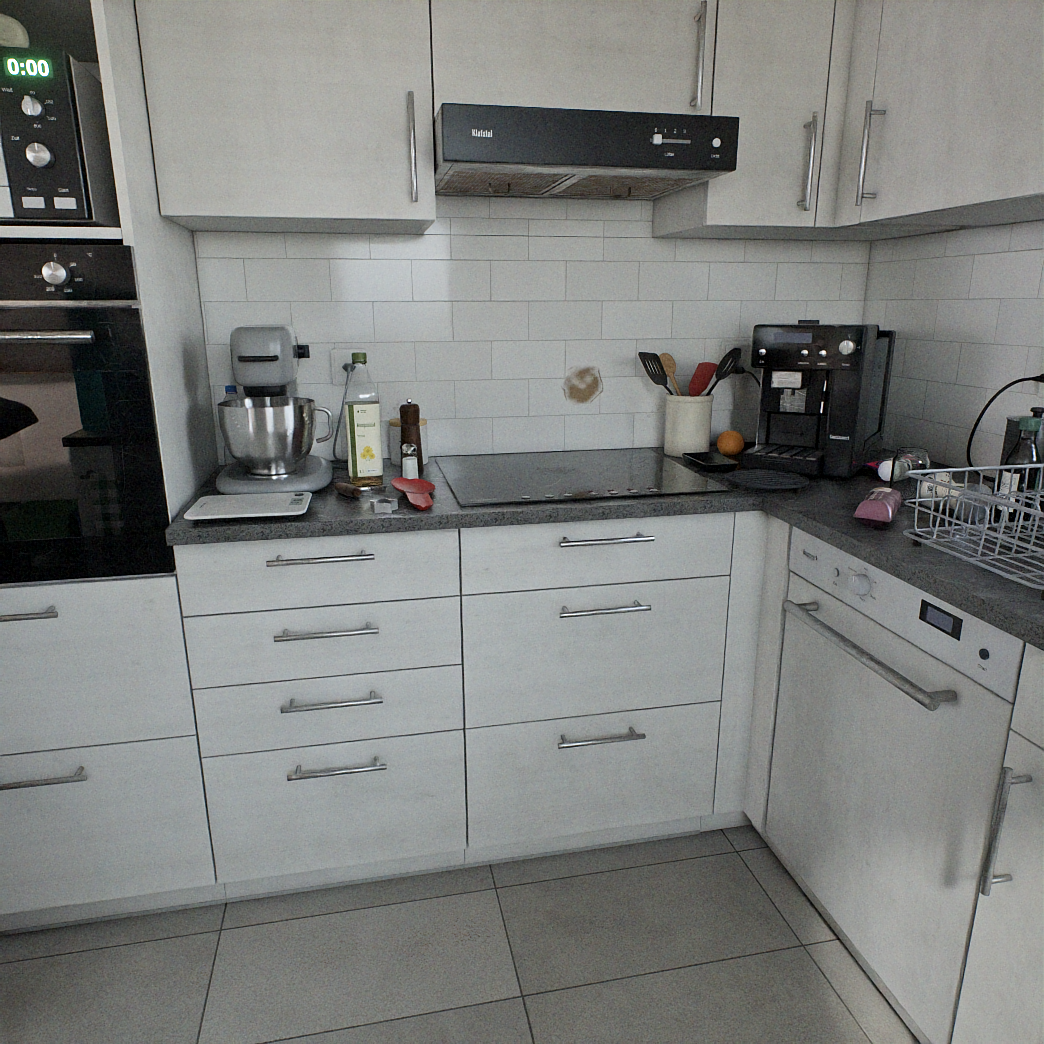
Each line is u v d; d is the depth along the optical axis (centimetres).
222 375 193.9
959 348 189.9
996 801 113.6
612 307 209.4
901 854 134.8
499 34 156.6
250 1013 148.6
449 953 162.3
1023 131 129.4
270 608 153.8
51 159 127.9
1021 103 129.5
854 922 149.6
